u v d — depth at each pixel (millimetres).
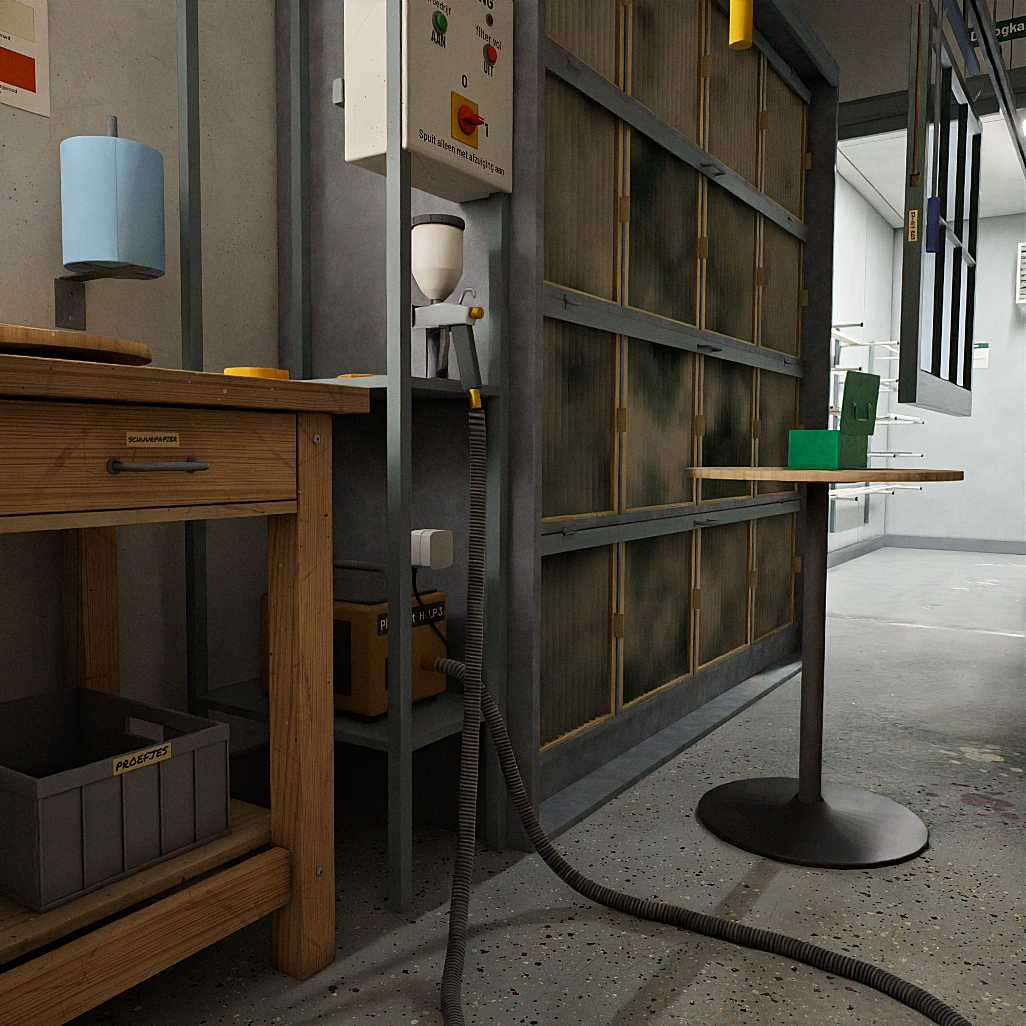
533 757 1832
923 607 4827
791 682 3237
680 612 2723
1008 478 7419
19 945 1096
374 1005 1339
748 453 3144
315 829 1402
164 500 1159
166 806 1312
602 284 2240
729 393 2983
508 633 1845
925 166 2293
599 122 2191
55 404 1036
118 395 1054
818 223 3553
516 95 1772
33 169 1677
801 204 3523
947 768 2361
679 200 2597
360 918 1588
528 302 1780
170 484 1166
